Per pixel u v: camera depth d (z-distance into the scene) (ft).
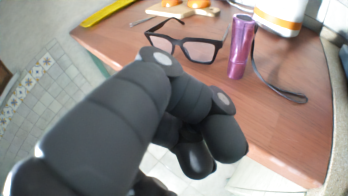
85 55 2.704
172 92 0.180
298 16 0.575
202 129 0.206
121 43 1.030
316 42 0.698
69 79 2.568
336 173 0.210
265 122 0.457
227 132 0.176
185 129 0.236
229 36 0.837
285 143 0.384
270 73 0.594
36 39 1.542
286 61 0.624
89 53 2.637
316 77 0.513
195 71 0.682
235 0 1.264
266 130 0.437
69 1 1.758
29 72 1.635
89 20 2.048
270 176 0.798
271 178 0.758
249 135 0.443
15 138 1.513
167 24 1.086
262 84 0.564
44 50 1.786
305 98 0.464
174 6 1.249
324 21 0.640
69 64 2.429
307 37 0.749
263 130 0.440
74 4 1.886
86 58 2.760
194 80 0.196
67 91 2.626
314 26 0.772
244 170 1.710
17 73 1.293
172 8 1.213
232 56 0.523
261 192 0.755
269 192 0.642
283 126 0.426
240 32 0.414
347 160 0.204
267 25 0.772
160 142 0.226
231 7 1.191
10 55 1.122
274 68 0.609
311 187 0.270
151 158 3.220
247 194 0.984
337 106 0.373
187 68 0.705
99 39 1.230
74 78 2.675
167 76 0.166
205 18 1.060
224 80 0.617
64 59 2.275
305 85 0.504
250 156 0.468
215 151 0.177
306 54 0.633
